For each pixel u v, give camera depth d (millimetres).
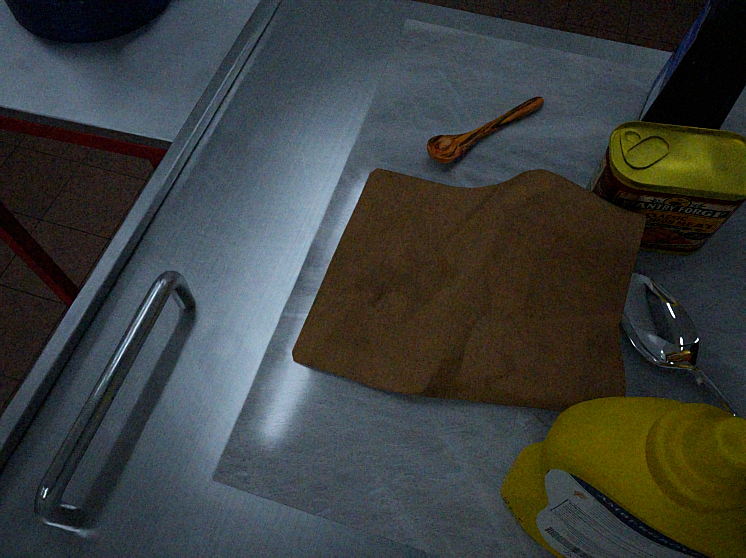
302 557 367
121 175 1641
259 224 487
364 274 456
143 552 368
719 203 411
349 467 392
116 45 614
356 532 374
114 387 369
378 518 377
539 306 435
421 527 375
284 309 448
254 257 471
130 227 469
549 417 409
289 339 436
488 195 477
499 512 379
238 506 381
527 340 416
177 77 592
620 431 255
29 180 1631
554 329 427
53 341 421
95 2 582
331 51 587
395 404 413
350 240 474
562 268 438
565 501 296
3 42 614
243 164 517
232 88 562
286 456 395
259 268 466
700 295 456
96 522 376
